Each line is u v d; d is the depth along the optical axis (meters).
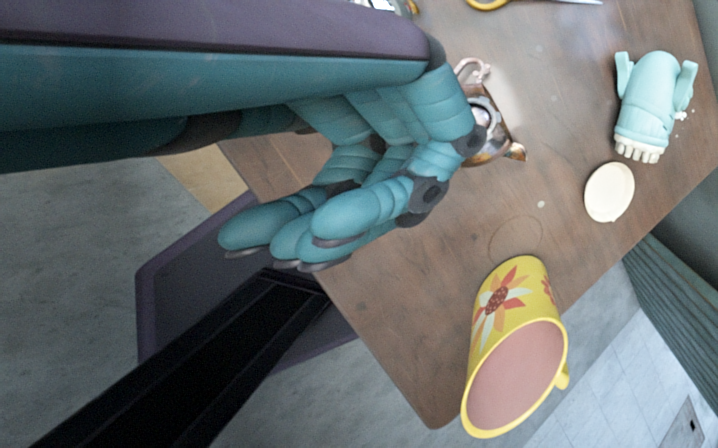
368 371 0.777
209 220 0.487
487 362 0.213
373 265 0.206
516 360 0.224
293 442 0.687
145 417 0.312
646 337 1.483
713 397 0.890
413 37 0.054
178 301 0.463
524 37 0.283
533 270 0.253
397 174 0.069
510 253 0.270
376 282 0.206
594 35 0.340
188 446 0.315
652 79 0.295
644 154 0.296
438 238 0.232
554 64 0.304
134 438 0.297
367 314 0.203
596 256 0.335
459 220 0.242
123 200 0.552
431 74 0.062
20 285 0.489
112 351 0.542
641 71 0.307
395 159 0.088
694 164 0.468
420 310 0.223
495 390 0.197
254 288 0.489
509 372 0.214
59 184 0.513
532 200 0.285
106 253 0.540
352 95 0.076
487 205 0.257
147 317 0.445
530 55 0.287
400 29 0.051
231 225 0.060
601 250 0.340
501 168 0.266
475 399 0.180
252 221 0.062
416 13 0.207
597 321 1.281
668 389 1.588
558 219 0.303
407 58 0.052
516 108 0.276
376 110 0.081
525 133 0.282
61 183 0.514
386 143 0.093
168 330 0.457
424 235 0.226
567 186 0.312
